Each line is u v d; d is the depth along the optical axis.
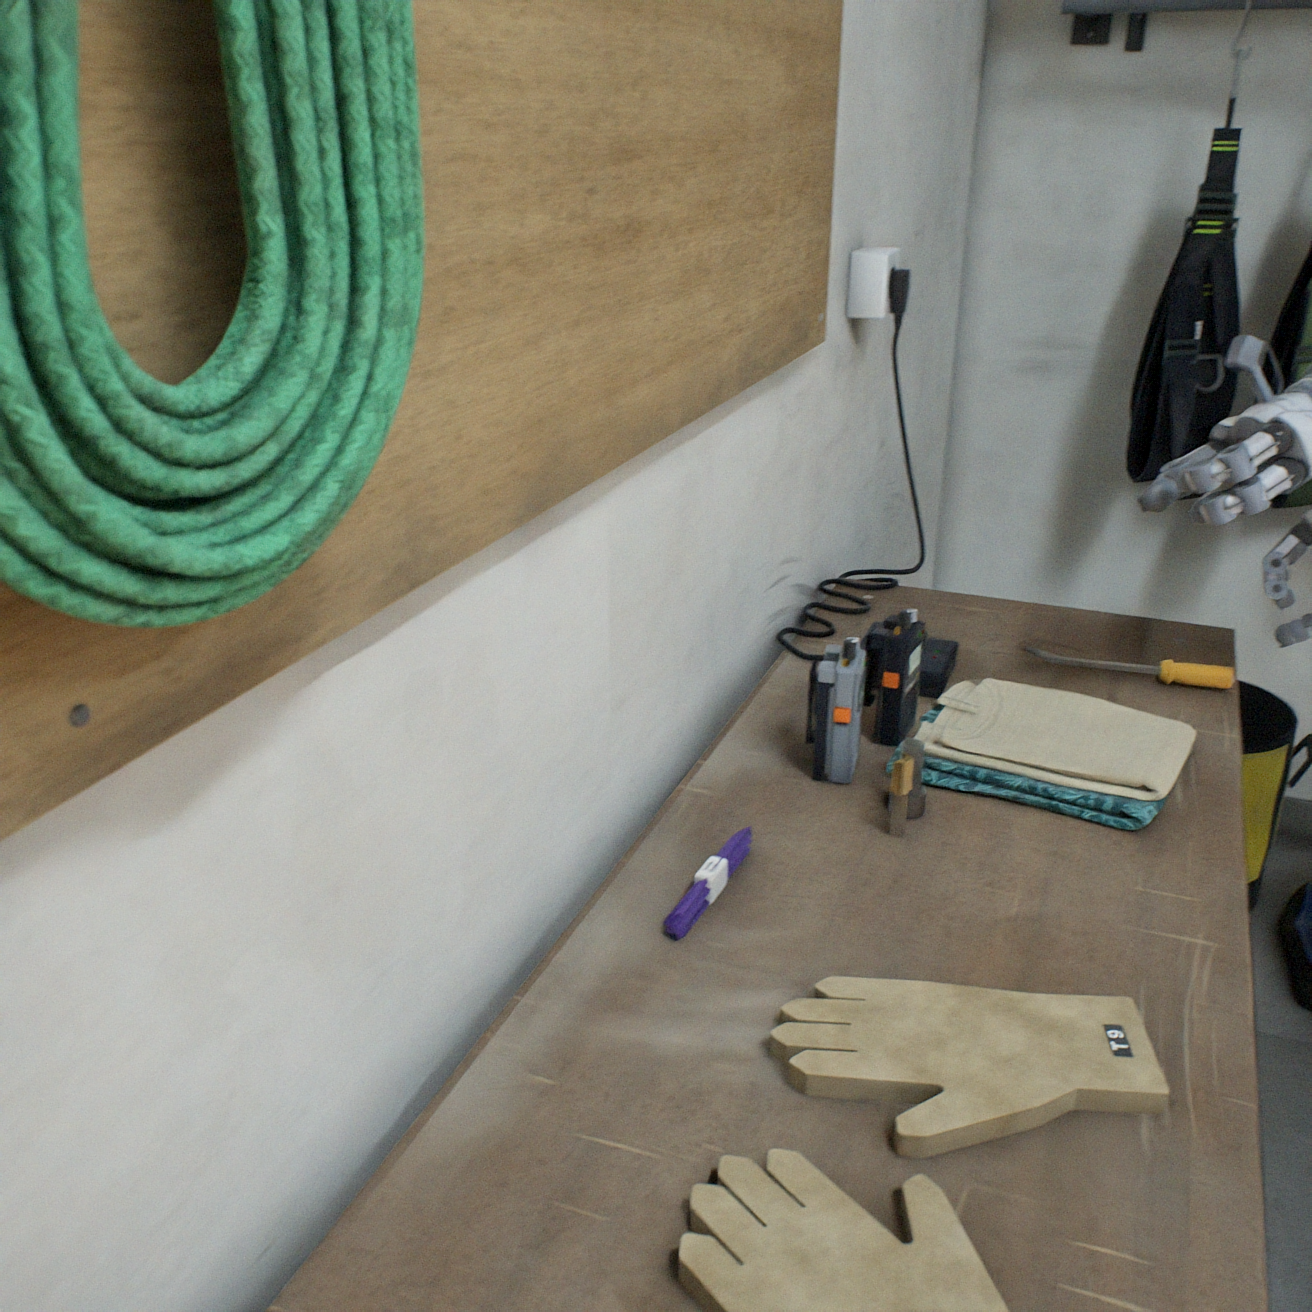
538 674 0.873
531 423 0.766
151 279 0.466
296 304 0.453
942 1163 0.726
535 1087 0.782
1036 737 1.168
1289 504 2.135
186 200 0.476
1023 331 2.300
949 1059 0.781
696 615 1.174
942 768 1.134
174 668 0.509
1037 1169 0.722
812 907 0.958
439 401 0.664
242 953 0.610
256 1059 0.634
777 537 1.395
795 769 1.158
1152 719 1.193
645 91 0.847
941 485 2.440
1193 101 2.069
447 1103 0.770
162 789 0.540
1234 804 1.100
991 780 1.112
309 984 0.668
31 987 0.489
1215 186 1.839
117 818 0.518
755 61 1.039
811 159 1.231
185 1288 0.608
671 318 0.952
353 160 0.446
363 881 0.702
